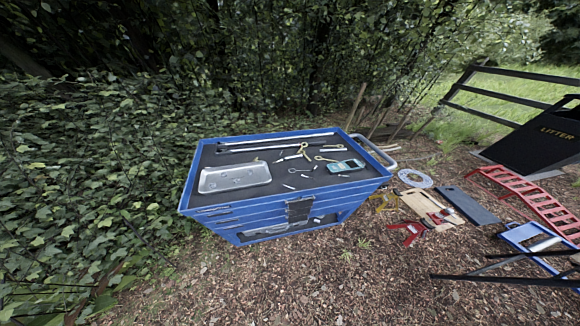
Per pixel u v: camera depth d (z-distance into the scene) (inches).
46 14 61.84
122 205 40.23
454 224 46.47
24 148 29.92
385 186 61.24
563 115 68.28
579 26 326.85
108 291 33.95
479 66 94.61
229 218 22.73
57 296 32.53
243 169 25.04
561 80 71.20
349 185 22.64
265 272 39.70
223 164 26.44
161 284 37.29
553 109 59.93
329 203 27.10
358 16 48.55
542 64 326.47
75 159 33.34
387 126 91.29
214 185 21.50
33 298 31.17
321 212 30.35
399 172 70.28
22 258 25.11
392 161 27.14
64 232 27.76
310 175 24.90
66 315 29.07
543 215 51.05
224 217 21.93
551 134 61.43
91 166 42.77
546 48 335.12
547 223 50.14
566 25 307.73
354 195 26.67
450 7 78.97
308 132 34.79
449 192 60.49
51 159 32.64
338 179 24.36
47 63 65.76
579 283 19.70
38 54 66.48
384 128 92.72
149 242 43.71
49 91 70.11
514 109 133.72
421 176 68.79
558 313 35.08
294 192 20.44
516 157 71.01
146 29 66.88
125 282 33.12
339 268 40.78
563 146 59.56
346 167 25.09
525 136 67.44
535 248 42.33
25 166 29.63
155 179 40.20
